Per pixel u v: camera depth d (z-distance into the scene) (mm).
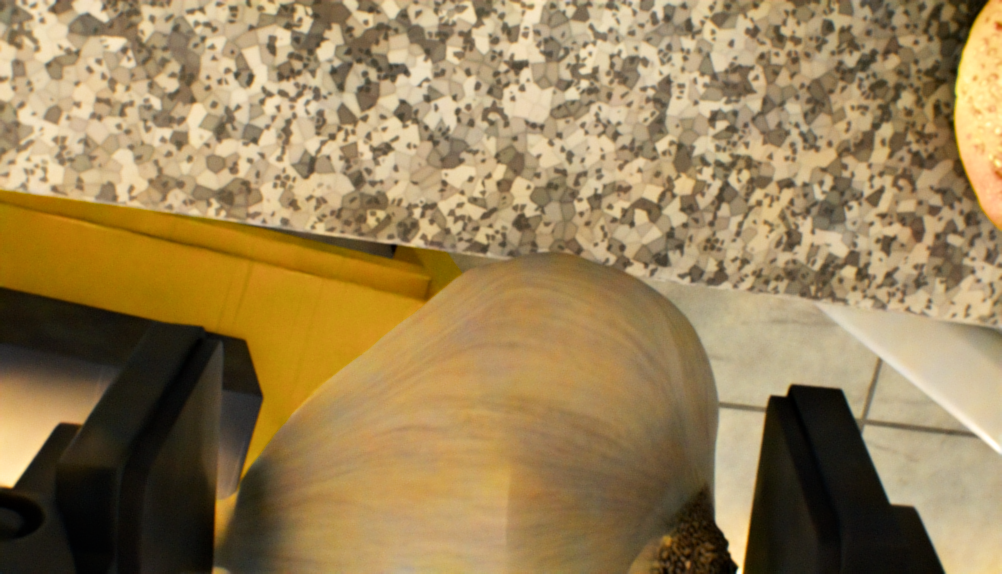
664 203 403
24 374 1012
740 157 404
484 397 161
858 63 403
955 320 431
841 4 398
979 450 1476
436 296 183
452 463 158
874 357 1425
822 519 153
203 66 370
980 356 903
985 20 393
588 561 164
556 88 389
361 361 185
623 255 405
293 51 373
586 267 172
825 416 173
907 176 415
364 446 163
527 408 161
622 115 394
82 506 148
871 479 159
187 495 171
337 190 385
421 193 389
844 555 147
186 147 374
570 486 161
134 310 1120
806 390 180
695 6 390
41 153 368
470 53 382
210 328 1135
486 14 380
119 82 367
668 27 390
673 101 396
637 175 399
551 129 391
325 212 386
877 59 404
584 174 396
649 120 396
